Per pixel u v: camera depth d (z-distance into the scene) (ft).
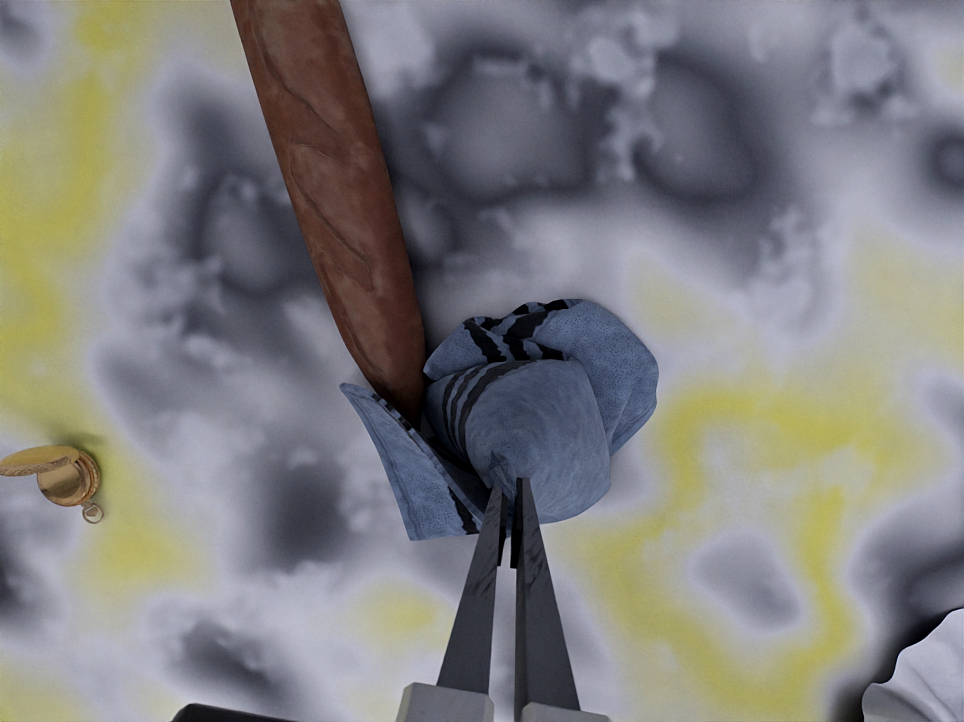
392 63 0.887
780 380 0.945
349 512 0.981
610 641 1.007
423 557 0.990
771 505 0.972
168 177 0.912
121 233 0.924
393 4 0.876
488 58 0.885
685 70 0.884
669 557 0.986
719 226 0.914
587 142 0.899
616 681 1.017
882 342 0.935
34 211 0.921
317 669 1.019
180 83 0.894
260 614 1.007
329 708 1.029
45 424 0.966
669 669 1.013
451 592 0.998
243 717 0.221
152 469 0.975
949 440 0.955
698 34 0.877
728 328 0.935
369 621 1.006
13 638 1.017
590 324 0.868
